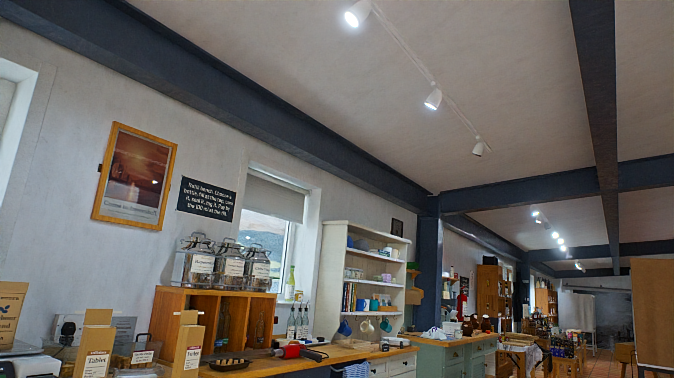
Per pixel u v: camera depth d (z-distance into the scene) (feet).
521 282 29.458
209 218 7.785
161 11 6.205
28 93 5.571
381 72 7.810
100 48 5.592
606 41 5.630
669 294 12.289
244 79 7.825
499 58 7.396
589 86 6.810
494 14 6.302
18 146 5.312
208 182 7.812
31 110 5.454
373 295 12.210
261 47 7.057
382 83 8.185
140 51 6.285
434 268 15.155
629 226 22.109
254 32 6.679
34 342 5.358
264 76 7.923
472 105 9.075
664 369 11.999
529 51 7.202
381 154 11.863
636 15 6.338
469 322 14.508
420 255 15.575
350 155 11.204
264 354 7.159
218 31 6.651
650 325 12.326
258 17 6.341
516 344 17.338
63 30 5.237
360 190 12.510
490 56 7.337
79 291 5.839
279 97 8.556
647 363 12.188
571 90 8.479
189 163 7.483
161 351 6.316
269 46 7.032
